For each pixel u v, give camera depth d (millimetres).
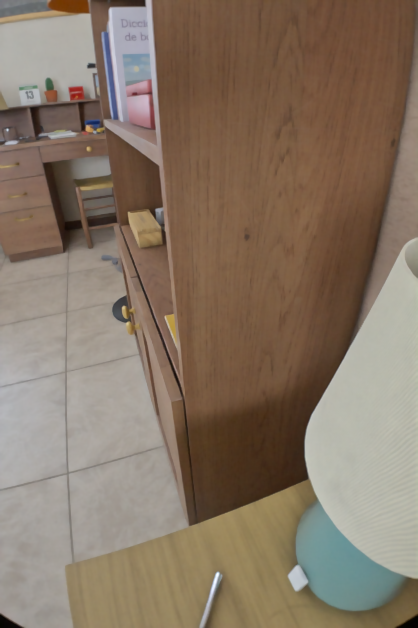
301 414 582
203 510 651
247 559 280
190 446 514
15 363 1310
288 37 263
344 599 221
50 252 2214
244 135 296
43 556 712
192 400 458
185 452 521
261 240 361
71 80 2124
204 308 382
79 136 1897
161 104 259
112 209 2690
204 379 445
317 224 377
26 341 1432
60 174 2417
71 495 853
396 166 379
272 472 665
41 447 981
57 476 902
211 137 287
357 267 438
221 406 488
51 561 703
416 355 116
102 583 262
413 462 119
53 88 2036
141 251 875
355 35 279
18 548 722
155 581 265
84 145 1922
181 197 306
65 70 2079
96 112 2273
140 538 761
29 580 658
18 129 2147
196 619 238
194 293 366
